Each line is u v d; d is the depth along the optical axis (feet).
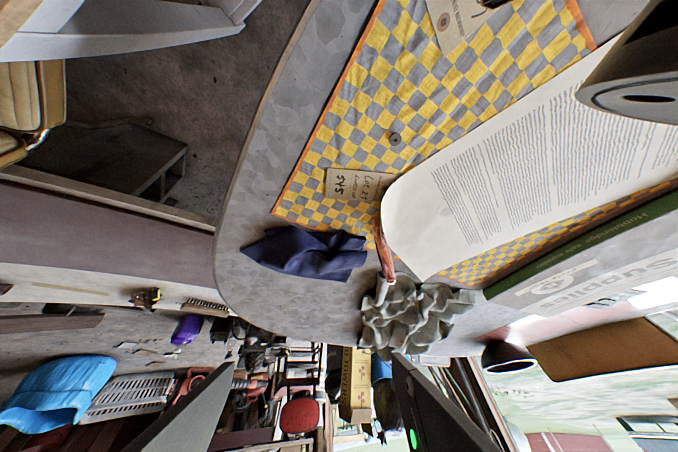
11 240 2.212
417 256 1.464
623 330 2.724
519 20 0.702
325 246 1.241
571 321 2.578
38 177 1.945
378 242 1.032
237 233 1.160
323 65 0.715
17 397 6.228
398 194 1.091
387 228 1.236
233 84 2.797
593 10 0.726
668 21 0.183
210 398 0.267
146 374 8.523
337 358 6.508
